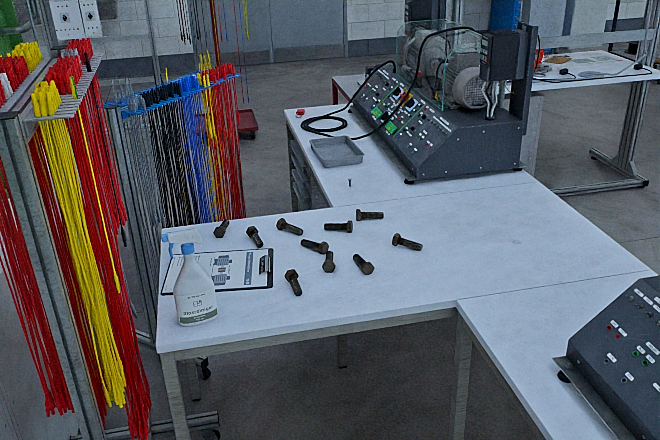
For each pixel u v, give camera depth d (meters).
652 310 1.325
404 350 2.690
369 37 7.483
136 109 2.183
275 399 2.454
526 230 2.047
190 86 2.394
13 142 1.095
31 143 1.375
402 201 2.271
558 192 3.908
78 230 1.295
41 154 1.453
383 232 2.068
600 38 3.681
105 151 1.517
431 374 2.550
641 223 3.620
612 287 1.741
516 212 2.163
